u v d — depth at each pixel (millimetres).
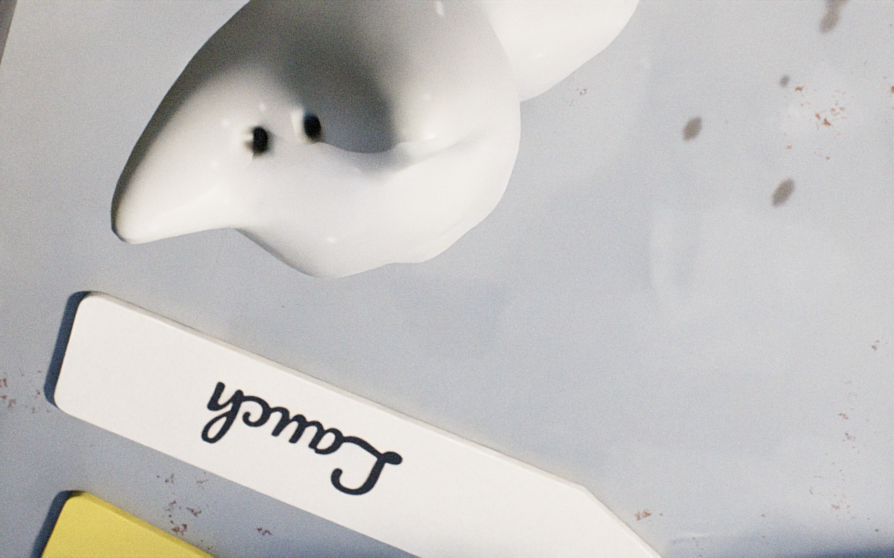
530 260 351
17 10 352
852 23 325
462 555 375
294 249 240
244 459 376
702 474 361
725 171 339
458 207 237
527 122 342
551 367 359
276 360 369
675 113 336
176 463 381
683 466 361
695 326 350
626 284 350
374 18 228
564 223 348
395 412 367
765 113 333
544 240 350
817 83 330
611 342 355
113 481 386
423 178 232
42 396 381
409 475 370
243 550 386
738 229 342
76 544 390
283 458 374
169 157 234
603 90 337
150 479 384
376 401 368
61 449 385
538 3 269
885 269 340
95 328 371
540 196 347
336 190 232
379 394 367
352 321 363
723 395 354
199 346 368
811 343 347
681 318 350
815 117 332
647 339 353
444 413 366
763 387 352
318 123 231
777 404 353
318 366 368
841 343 346
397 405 368
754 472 359
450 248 354
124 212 234
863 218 337
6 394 383
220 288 365
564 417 362
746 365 351
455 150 232
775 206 339
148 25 348
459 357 361
